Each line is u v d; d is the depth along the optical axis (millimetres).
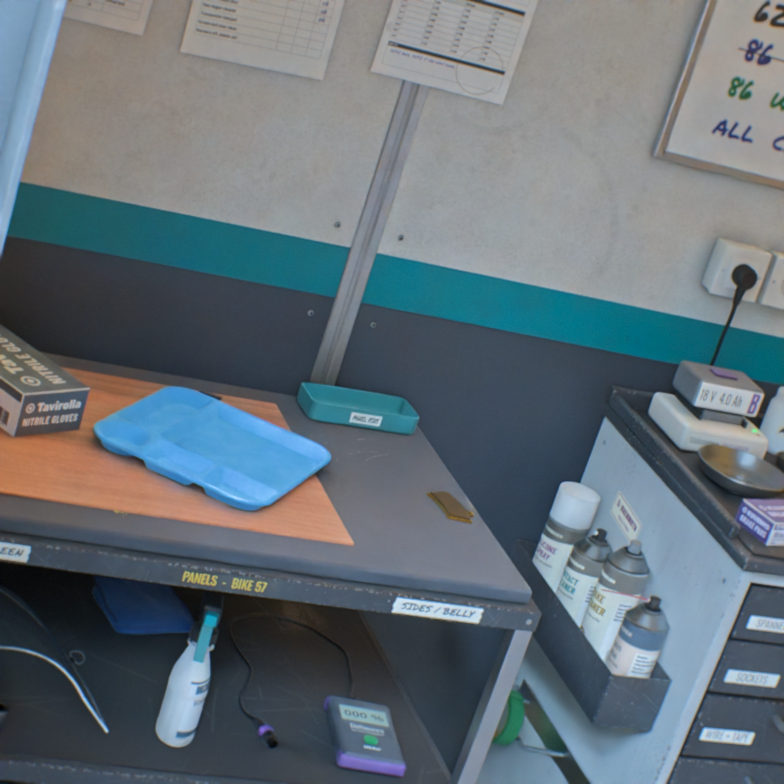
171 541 2308
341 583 2391
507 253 2948
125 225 2756
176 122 2715
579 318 3030
